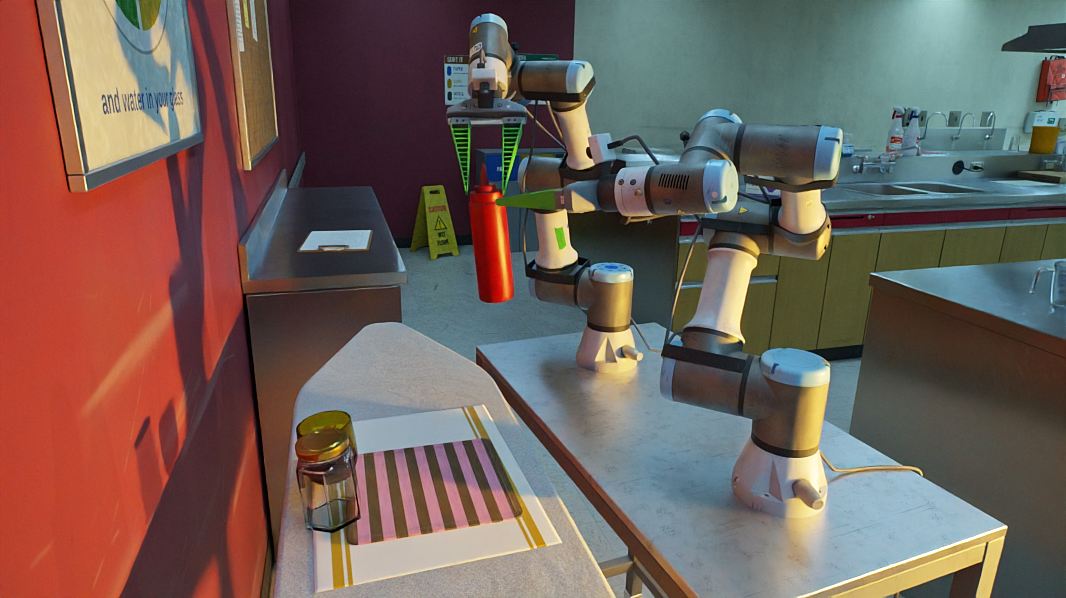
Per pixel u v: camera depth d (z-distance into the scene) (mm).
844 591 785
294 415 1162
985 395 1673
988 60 7408
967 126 7580
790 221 923
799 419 875
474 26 1086
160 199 1055
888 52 7025
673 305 971
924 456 1864
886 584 817
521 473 992
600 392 1261
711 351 935
